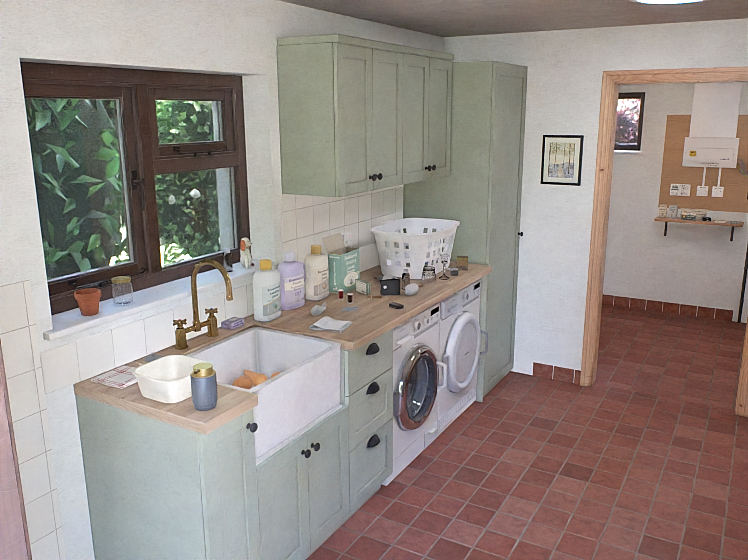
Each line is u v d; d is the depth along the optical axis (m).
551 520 3.106
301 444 2.581
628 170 6.205
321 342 2.820
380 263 3.912
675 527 3.051
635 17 3.679
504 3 3.185
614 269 6.454
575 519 3.113
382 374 3.100
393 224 4.116
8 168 2.074
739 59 3.790
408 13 3.497
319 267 3.365
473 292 4.090
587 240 4.423
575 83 4.255
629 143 6.312
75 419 2.391
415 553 2.880
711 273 6.037
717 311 6.071
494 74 3.899
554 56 4.284
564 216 4.465
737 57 3.793
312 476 2.676
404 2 3.145
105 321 2.412
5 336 2.121
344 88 3.052
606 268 6.490
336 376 2.779
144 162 2.711
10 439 0.893
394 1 3.115
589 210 4.376
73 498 2.422
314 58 3.011
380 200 4.102
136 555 2.392
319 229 3.568
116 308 2.511
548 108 4.371
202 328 2.886
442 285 3.683
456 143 4.102
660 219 5.978
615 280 6.471
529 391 4.537
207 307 2.898
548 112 4.376
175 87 2.811
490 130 3.985
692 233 6.046
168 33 2.552
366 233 4.001
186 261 3.006
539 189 4.511
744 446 3.783
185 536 2.230
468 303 4.049
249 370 2.935
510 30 4.248
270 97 3.110
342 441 2.851
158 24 2.507
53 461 2.325
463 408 4.189
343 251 3.643
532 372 4.812
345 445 2.877
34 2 2.085
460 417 4.157
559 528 3.046
